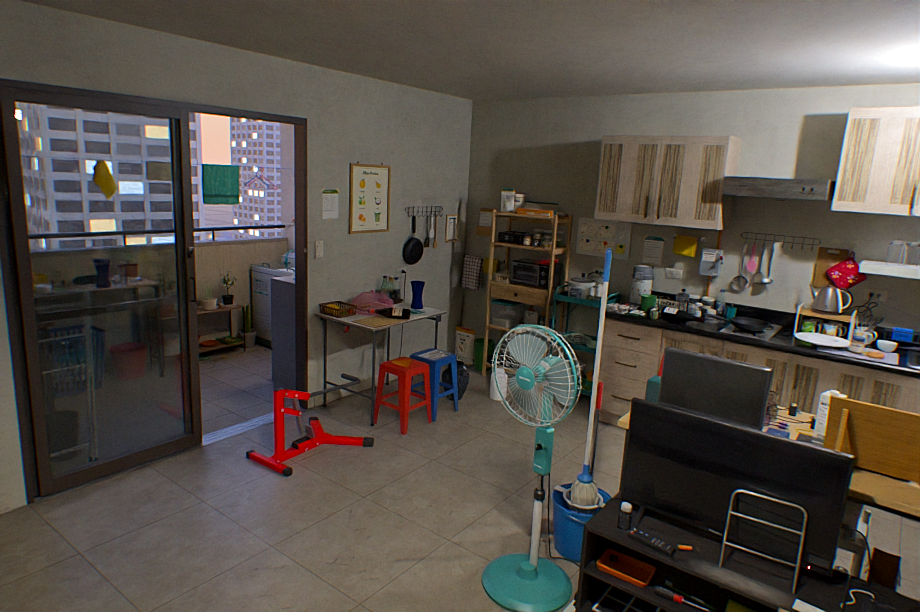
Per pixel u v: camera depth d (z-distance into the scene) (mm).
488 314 5352
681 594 2199
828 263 3957
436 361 4351
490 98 5292
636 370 4278
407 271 5158
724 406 2338
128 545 2811
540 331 2436
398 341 5216
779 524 2045
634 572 2303
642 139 4283
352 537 2962
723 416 2345
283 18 2808
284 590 2567
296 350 4451
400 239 5021
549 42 3014
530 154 5202
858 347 3521
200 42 3417
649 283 4566
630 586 2228
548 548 2956
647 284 4560
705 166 4052
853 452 2151
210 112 3532
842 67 3242
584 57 3334
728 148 3959
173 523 3000
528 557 2815
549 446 2557
